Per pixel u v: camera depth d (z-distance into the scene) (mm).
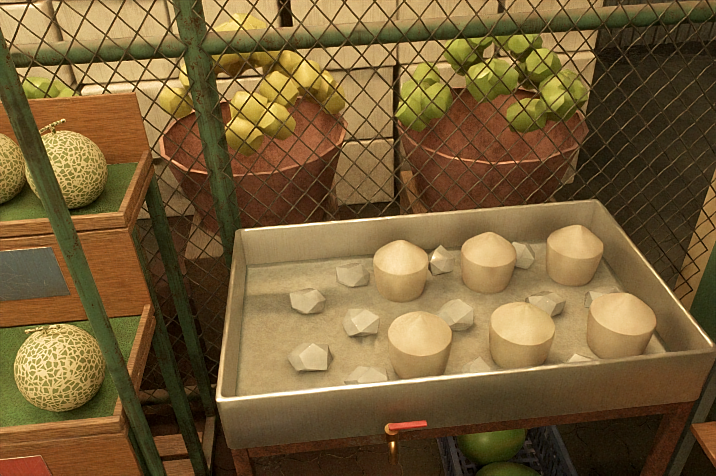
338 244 1502
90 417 1061
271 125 1660
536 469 1733
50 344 1007
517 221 1516
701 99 3842
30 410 1078
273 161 2248
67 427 1014
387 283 1360
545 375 1074
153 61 2486
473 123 2217
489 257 1352
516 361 1178
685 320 1168
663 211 2819
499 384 1076
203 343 2218
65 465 1072
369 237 1500
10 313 1241
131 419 1044
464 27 1311
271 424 1077
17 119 722
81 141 1153
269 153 2237
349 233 1487
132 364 1123
